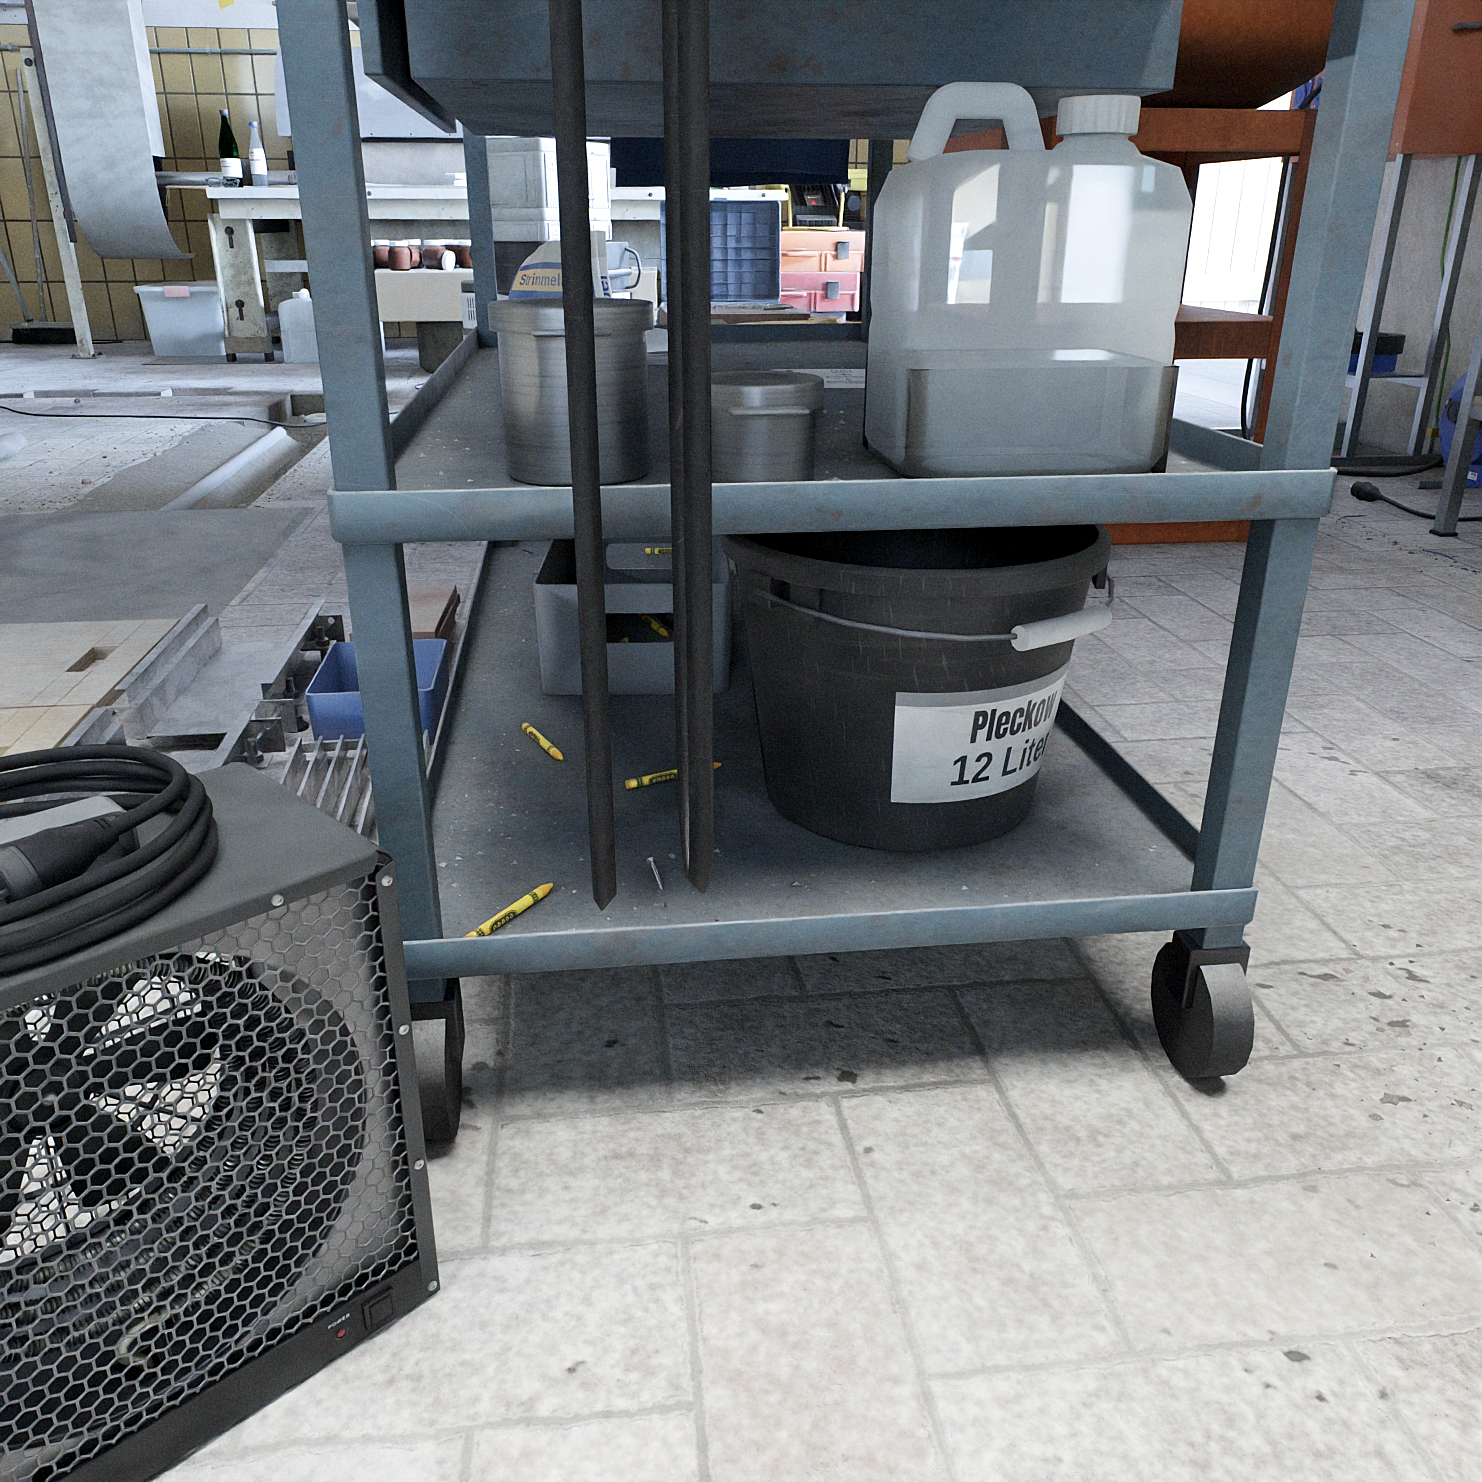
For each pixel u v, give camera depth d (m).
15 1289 0.641
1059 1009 1.003
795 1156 0.845
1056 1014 0.997
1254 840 0.852
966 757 0.926
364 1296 0.693
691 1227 0.785
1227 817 0.842
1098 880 0.927
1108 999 1.016
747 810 1.036
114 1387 0.631
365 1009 0.652
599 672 0.610
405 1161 0.701
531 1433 0.651
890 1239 0.776
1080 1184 0.821
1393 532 2.553
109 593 2.103
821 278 5.005
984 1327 0.714
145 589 2.127
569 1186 0.818
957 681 0.891
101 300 6.545
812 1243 0.773
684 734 0.731
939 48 0.897
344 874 0.608
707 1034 0.972
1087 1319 0.720
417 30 0.853
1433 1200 0.808
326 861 0.608
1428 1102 0.898
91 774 0.662
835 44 0.888
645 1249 0.768
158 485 3.016
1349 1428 0.655
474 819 1.020
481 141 1.661
